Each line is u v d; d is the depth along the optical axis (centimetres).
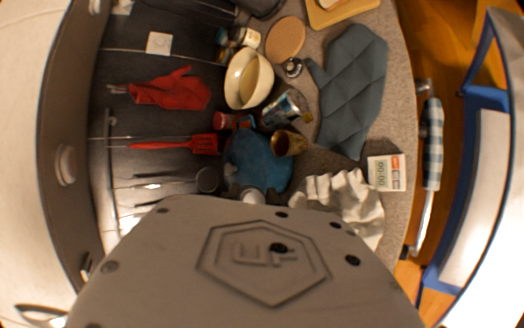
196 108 57.1
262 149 39.8
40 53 8.7
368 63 26.8
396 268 85.4
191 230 5.4
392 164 25.0
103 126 40.3
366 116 29.1
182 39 52.6
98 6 18.3
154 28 45.1
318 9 32.4
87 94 33.6
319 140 38.1
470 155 41.8
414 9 57.8
